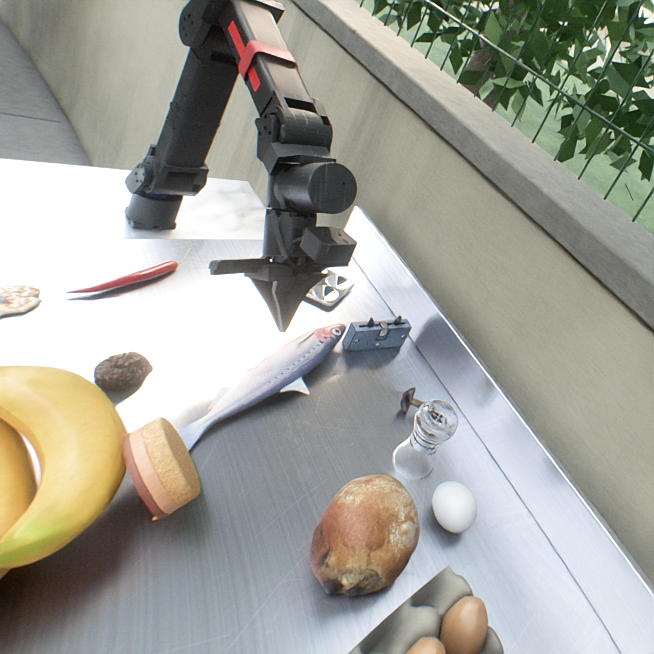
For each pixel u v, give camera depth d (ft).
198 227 3.108
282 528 1.719
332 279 2.856
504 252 2.601
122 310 2.141
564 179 2.767
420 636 1.554
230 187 3.615
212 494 1.718
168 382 1.961
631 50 5.543
